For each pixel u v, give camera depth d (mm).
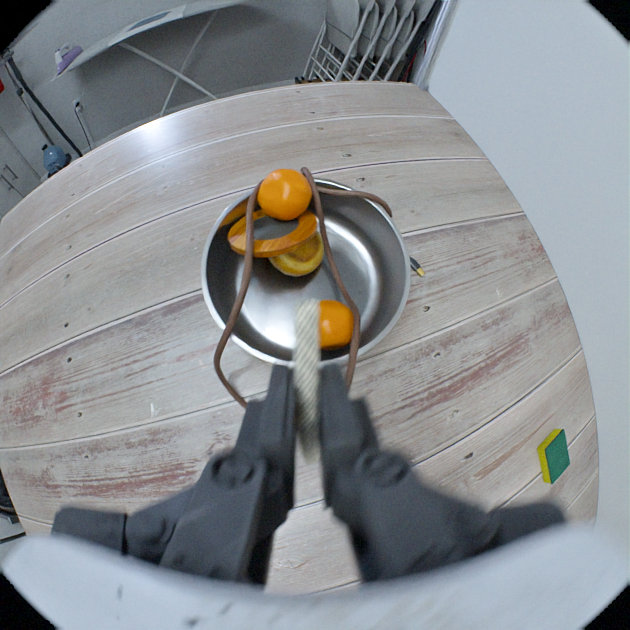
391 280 333
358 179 416
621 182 199
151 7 531
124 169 397
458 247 398
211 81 1229
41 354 293
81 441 269
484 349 356
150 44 775
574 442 323
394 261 320
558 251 390
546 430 328
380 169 428
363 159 431
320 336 278
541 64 217
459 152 469
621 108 123
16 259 328
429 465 308
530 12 140
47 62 406
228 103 460
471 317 368
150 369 312
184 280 348
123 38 488
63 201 371
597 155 223
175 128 431
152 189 386
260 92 476
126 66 827
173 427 296
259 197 280
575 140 253
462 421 326
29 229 349
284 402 66
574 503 286
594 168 242
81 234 354
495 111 389
